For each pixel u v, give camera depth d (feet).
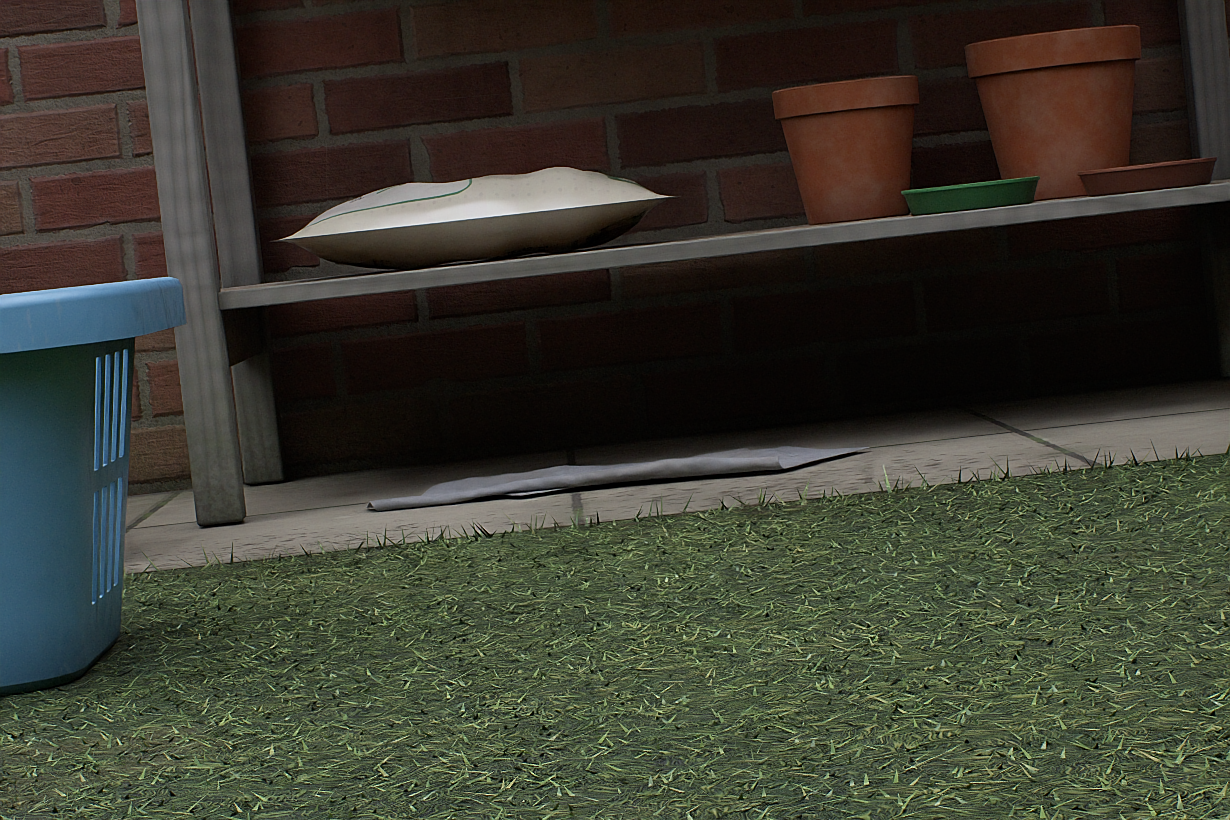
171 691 5.909
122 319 5.980
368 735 5.115
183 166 9.411
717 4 11.182
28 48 11.133
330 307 11.216
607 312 11.241
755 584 6.591
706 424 11.275
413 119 11.181
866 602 6.106
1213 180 11.033
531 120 11.192
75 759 5.198
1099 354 11.293
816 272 11.250
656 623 6.132
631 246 9.893
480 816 4.293
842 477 8.874
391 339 11.228
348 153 11.183
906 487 8.244
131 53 11.143
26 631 6.071
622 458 10.477
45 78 11.141
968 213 9.529
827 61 11.204
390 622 6.619
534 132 11.194
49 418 6.008
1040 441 9.359
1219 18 10.998
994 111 10.523
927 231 9.530
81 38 11.135
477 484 9.693
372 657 6.085
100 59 11.141
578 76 11.186
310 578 7.698
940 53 11.212
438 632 6.362
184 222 9.422
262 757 5.007
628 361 11.254
